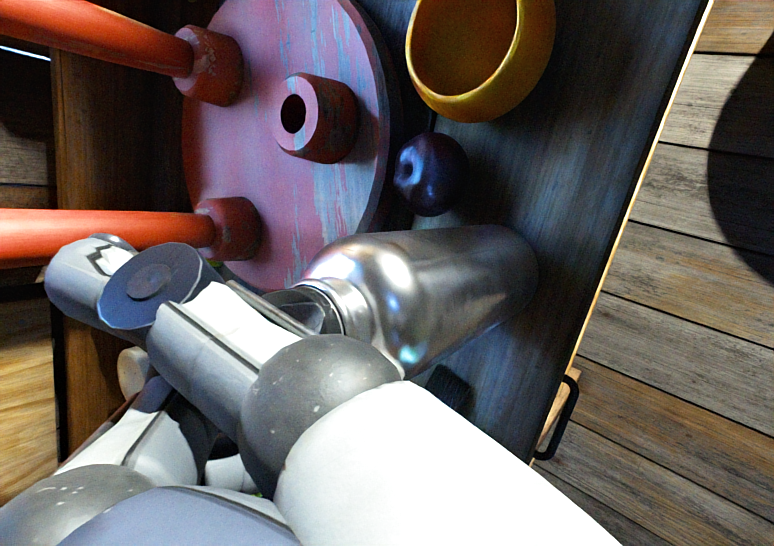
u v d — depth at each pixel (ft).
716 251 3.066
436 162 0.910
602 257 0.896
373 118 1.046
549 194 0.938
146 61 1.132
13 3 0.888
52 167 1.908
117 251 0.245
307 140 1.007
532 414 1.034
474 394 1.120
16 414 1.847
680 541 3.478
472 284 0.662
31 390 1.860
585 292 0.924
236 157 1.378
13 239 0.881
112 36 1.041
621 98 0.832
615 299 3.500
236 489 0.306
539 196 0.951
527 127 0.944
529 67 0.762
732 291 3.046
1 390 1.770
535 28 0.728
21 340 1.763
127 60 1.103
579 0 0.850
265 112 1.268
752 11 2.786
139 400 0.223
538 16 0.726
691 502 3.390
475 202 1.042
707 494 3.319
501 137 0.981
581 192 0.899
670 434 3.405
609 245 0.898
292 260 1.291
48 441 1.996
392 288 0.529
